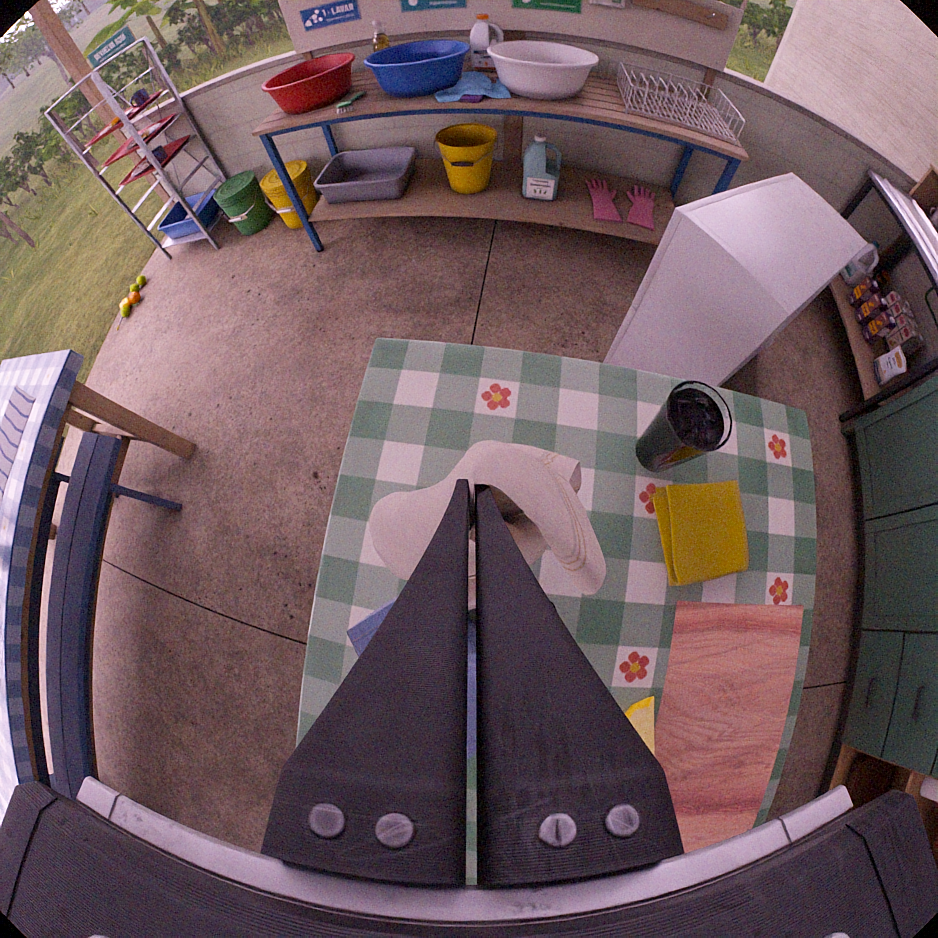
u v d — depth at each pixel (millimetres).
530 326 1445
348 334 1485
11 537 554
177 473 1376
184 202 1350
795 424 521
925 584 679
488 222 1621
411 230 1633
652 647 455
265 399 1432
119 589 1255
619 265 1519
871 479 1038
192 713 1112
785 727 395
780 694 412
